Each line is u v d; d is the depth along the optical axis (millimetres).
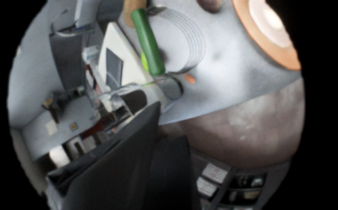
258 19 80
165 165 82
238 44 137
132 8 201
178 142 94
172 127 1885
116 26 325
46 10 169
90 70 823
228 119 1097
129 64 334
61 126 1318
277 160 603
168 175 73
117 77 413
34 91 672
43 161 1181
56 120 1149
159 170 82
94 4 329
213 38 166
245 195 665
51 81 833
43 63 544
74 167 53
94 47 494
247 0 68
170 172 75
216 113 1190
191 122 1535
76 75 1057
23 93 499
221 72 187
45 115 1178
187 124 1608
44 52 466
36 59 433
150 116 60
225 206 690
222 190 958
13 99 339
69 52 668
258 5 57
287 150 465
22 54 233
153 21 235
